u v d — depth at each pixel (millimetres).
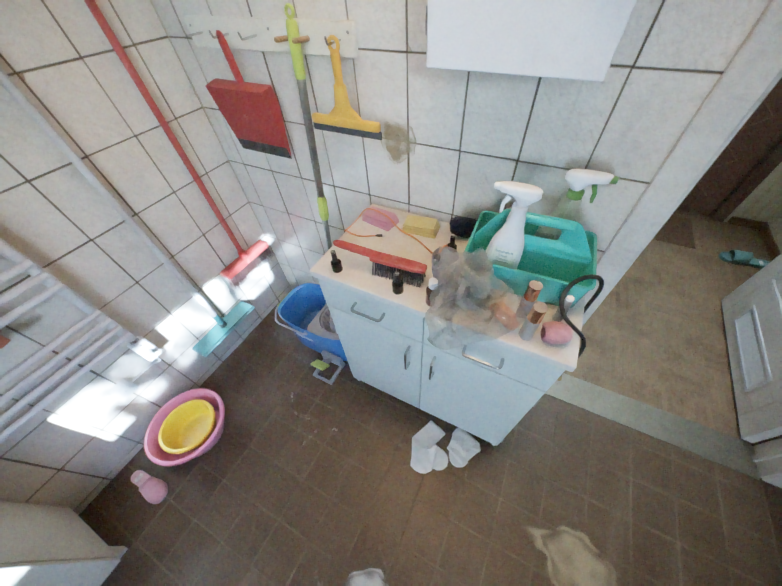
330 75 822
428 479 1238
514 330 711
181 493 1244
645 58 538
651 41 521
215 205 1230
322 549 1109
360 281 835
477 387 944
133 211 1043
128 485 1271
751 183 1983
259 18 782
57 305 942
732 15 466
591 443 1300
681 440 1287
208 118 1162
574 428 1341
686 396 1410
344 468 1277
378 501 1197
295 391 1509
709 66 512
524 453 1285
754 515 1119
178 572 1085
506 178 805
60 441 1068
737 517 1117
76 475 1153
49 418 1018
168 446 1284
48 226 868
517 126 706
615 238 774
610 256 814
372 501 1199
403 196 1004
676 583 1012
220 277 1444
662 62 532
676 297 1784
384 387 1361
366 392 1489
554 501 1172
